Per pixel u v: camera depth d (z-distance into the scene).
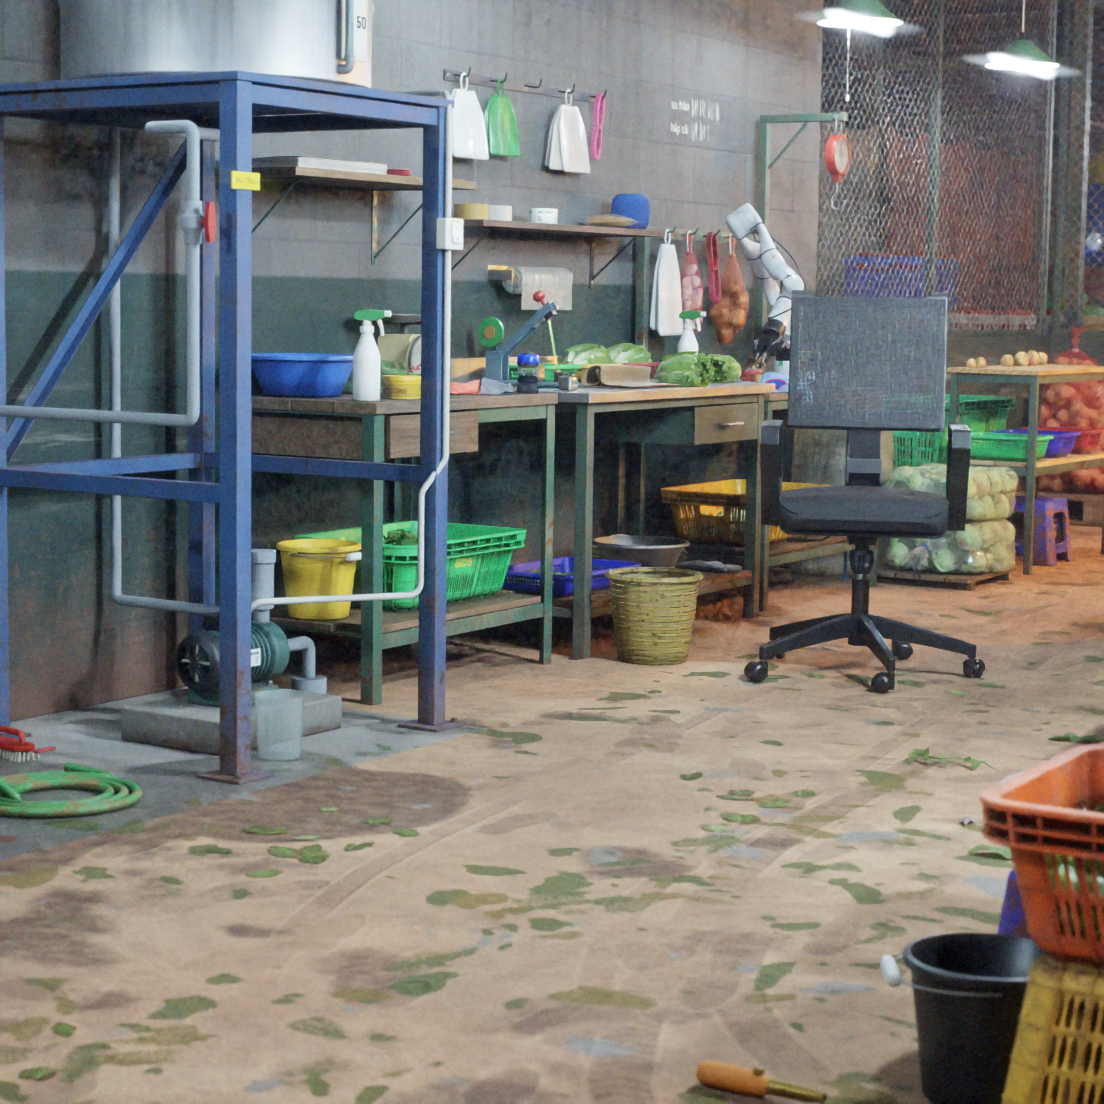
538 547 7.547
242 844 4.375
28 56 5.453
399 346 6.548
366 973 3.556
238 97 4.790
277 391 6.026
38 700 5.643
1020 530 9.554
